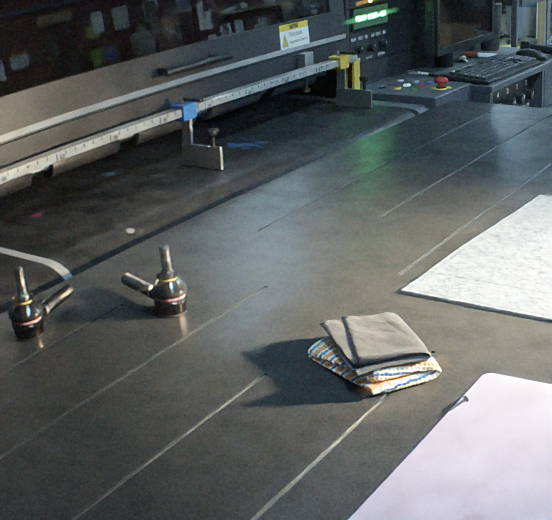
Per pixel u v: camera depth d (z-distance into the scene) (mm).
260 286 1373
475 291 1364
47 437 943
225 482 897
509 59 3121
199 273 1413
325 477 918
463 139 2221
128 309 1277
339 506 873
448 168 1984
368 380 1082
